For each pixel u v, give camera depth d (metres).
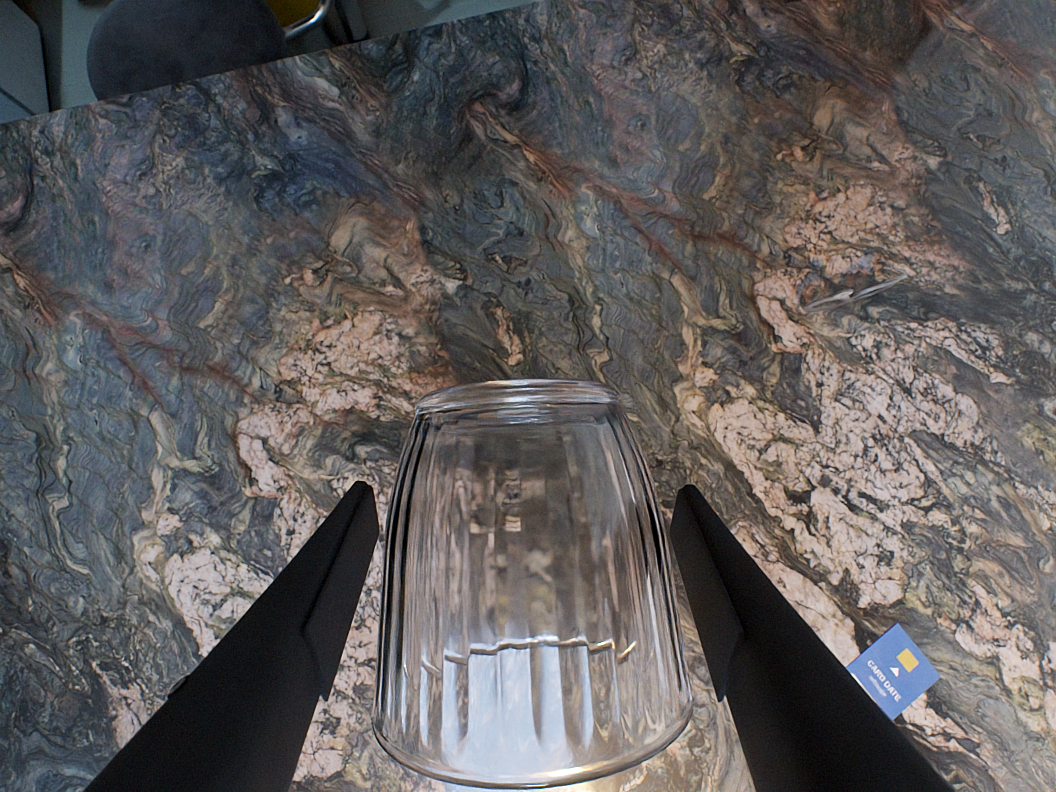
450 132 0.529
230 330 0.492
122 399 0.481
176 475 0.470
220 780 0.070
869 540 0.469
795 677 0.084
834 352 0.497
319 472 0.472
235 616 0.452
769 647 0.090
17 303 0.494
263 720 0.079
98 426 0.476
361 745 0.437
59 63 1.473
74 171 0.516
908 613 0.460
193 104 0.530
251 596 0.454
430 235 0.511
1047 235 0.520
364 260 0.506
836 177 0.527
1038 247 0.517
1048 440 0.486
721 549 0.110
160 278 0.500
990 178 0.529
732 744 0.441
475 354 0.492
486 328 0.496
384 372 0.488
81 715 0.437
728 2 0.558
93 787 0.068
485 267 0.506
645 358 0.494
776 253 0.513
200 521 0.464
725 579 0.104
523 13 0.552
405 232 0.511
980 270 0.513
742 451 0.481
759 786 0.086
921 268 0.512
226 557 0.459
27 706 0.438
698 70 0.544
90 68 0.882
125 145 0.522
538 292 0.503
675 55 0.547
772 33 0.553
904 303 0.506
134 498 0.466
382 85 0.536
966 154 0.533
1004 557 0.468
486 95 0.536
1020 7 0.562
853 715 0.079
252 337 0.492
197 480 0.470
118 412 0.479
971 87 0.545
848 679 0.084
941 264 0.513
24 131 0.523
